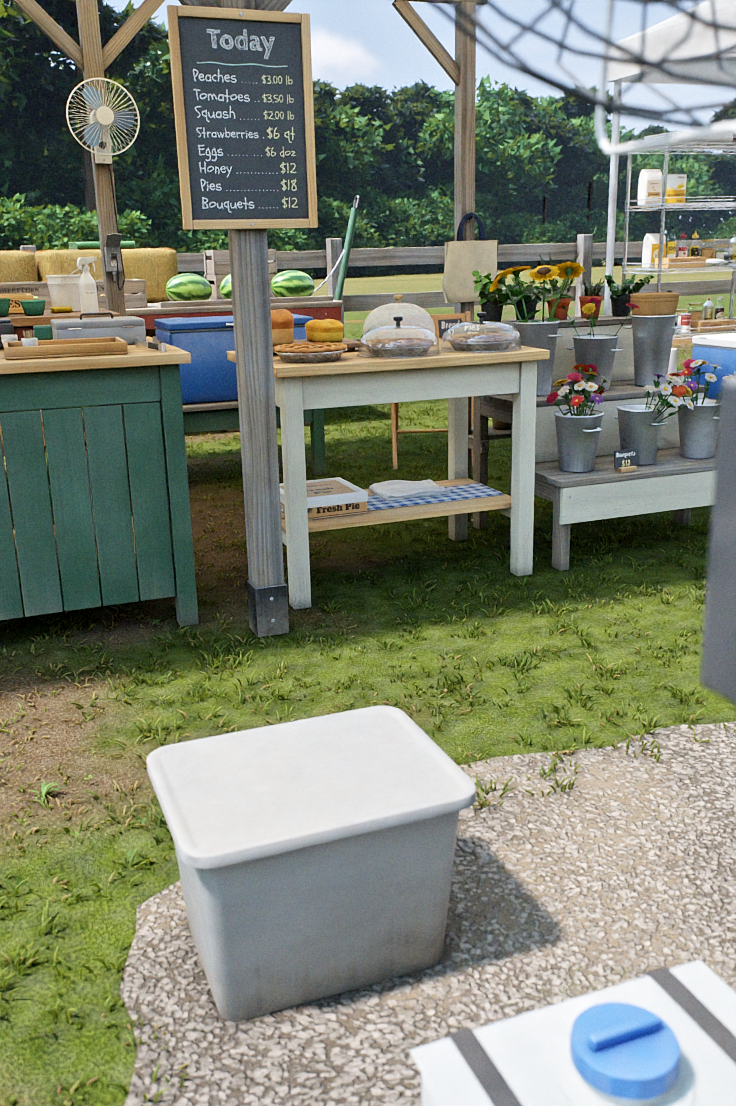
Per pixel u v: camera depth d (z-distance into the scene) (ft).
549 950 5.701
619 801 7.198
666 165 20.280
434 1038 5.092
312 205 9.494
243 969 5.129
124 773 7.772
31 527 10.025
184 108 8.915
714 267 21.274
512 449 11.910
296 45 9.120
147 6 16.936
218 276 23.911
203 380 16.878
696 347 20.068
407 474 17.856
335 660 9.808
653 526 14.184
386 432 21.655
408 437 21.374
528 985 5.438
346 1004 5.333
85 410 9.931
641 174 21.218
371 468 18.422
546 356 11.450
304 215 9.517
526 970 5.549
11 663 9.940
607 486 12.200
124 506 10.301
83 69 16.826
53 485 10.000
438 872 5.391
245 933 5.061
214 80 8.947
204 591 11.904
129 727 8.525
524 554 12.120
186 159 8.999
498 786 7.432
